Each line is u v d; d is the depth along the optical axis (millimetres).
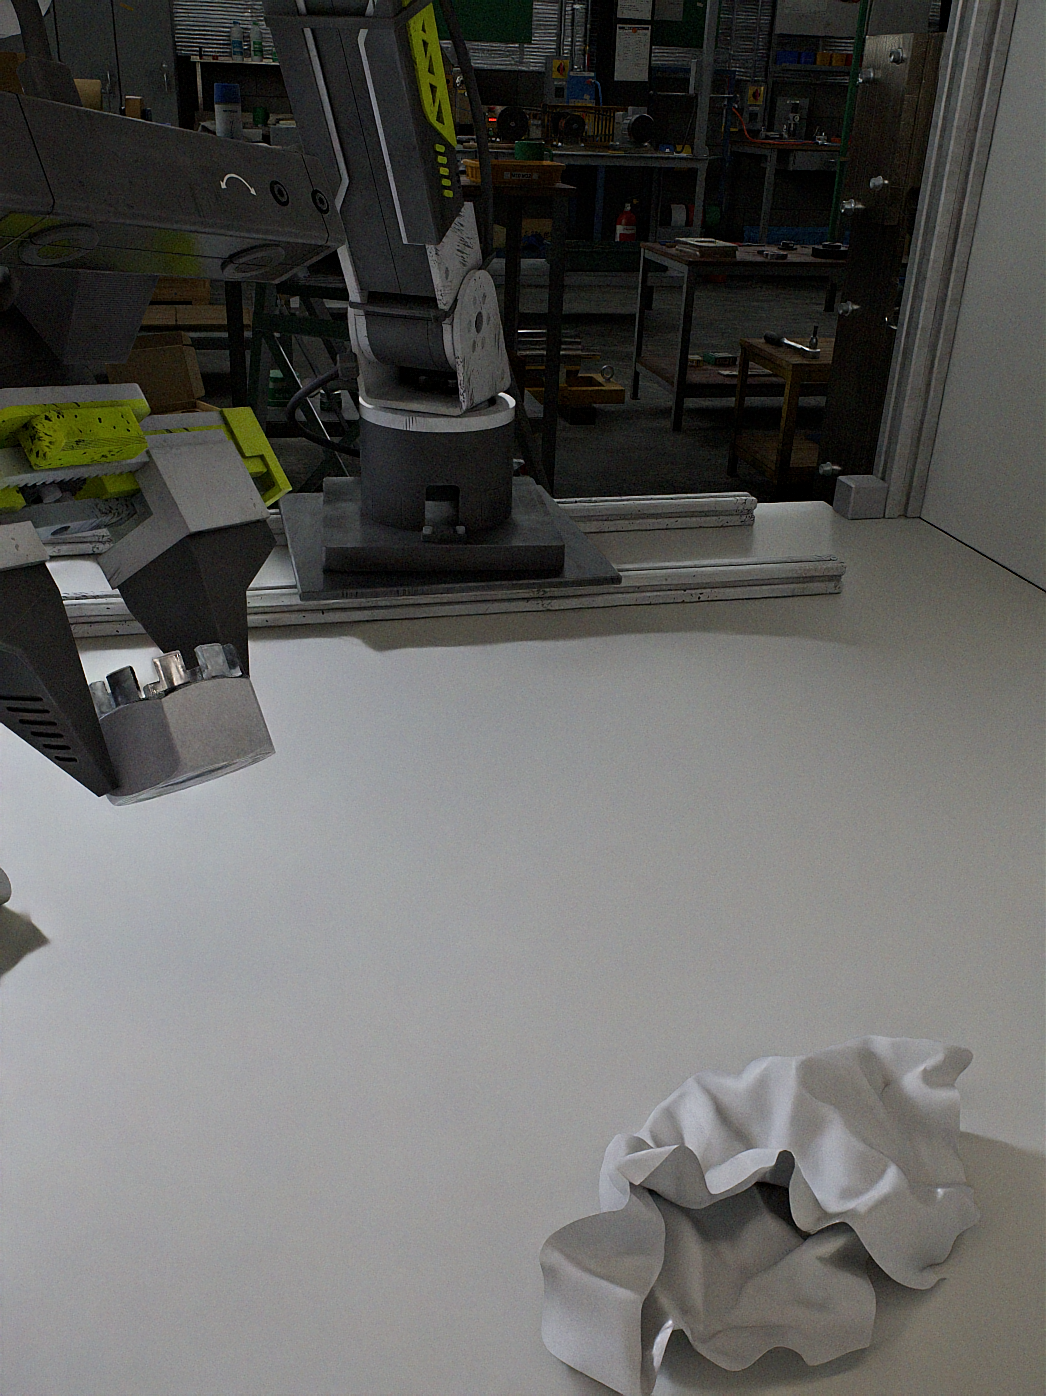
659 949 443
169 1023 399
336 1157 351
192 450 376
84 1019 399
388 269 653
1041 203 769
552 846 501
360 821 513
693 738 591
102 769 323
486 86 7876
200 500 370
